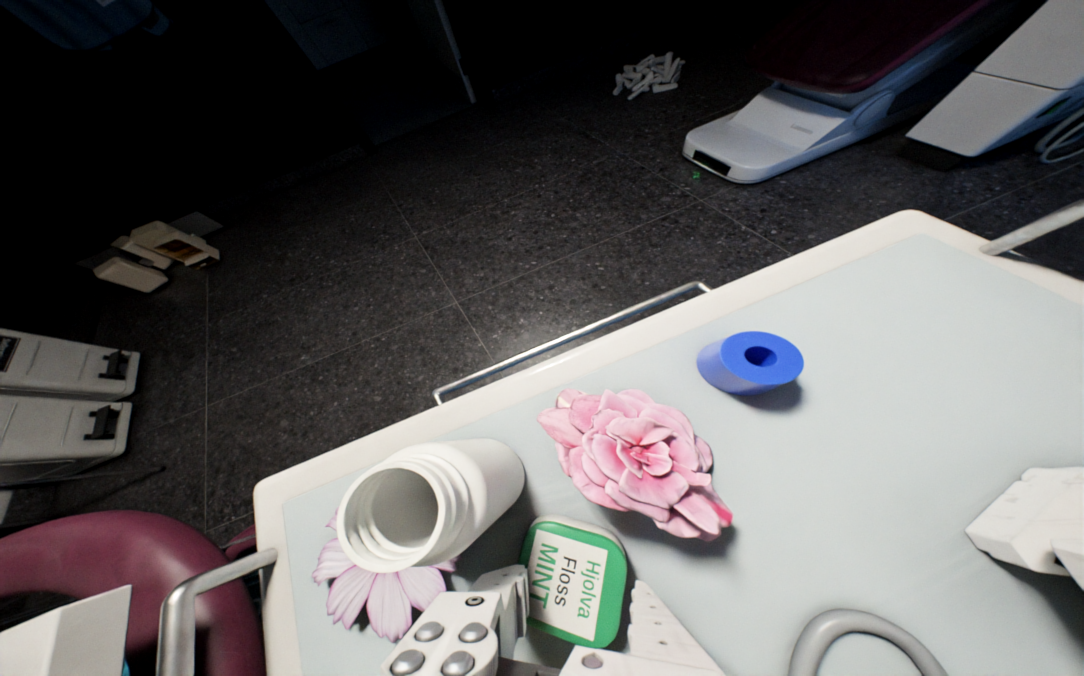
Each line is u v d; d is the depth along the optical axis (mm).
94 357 1337
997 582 115
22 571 261
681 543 138
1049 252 956
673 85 1766
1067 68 836
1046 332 150
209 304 1630
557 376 189
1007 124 968
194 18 1326
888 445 141
